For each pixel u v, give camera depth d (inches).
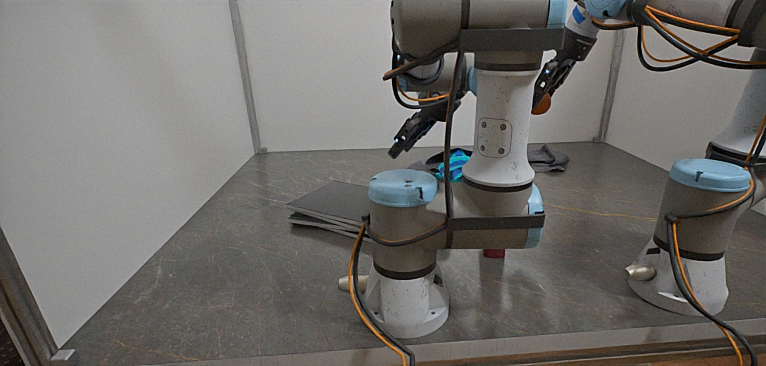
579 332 20.77
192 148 35.12
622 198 37.54
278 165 47.98
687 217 20.65
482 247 19.62
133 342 20.27
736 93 35.98
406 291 19.90
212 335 20.71
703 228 20.63
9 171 17.61
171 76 32.03
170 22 32.25
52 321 19.53
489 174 17.96
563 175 43.79
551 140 56.96
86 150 22.32
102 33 24.07
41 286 18.99
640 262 23.85
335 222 31.24
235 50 47.19
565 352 21.74
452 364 21.85
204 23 38.79
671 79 43.78
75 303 21.04
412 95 52.55
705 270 21.32
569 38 29.16
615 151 52.59
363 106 52.49
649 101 47.45
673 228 21.06
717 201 19.94
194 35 36.49
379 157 50.81
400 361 20.31
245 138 49.39
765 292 23.78
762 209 34.02
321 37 48.72
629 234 30.79
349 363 20.03
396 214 18.42
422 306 20.16
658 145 46.26
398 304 19.97
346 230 30.98
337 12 47.81
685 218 20.77
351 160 49.68
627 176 43.33
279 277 25.65
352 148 54.58
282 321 21.68
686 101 41.81
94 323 21.65
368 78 51.16
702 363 60.36
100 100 23.64
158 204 29.34
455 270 26.26
